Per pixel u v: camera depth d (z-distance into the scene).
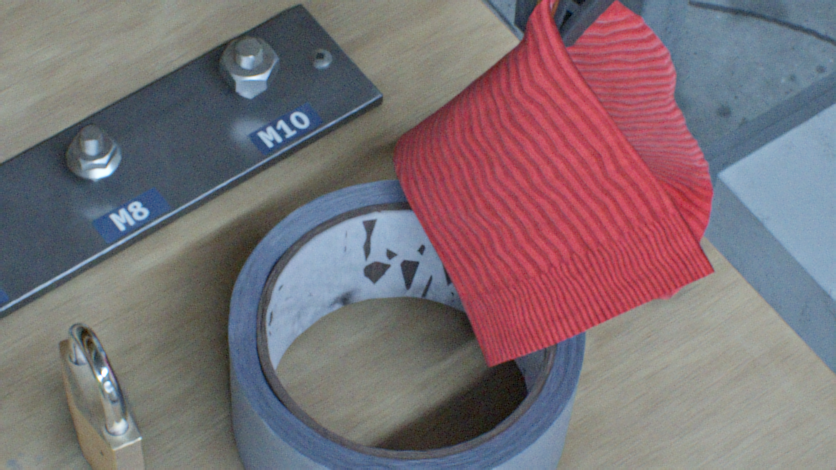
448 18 0.777
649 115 0.667
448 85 0.762
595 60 0.631
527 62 0.600
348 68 0.756
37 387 0.693
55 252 0.712
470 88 0.625
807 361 0.709
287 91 0.750
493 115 0.616
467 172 0.634
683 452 0.690
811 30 1.873
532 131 0.612
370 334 0.708
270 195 0.734
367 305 0.713
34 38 0.765
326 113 0.746
